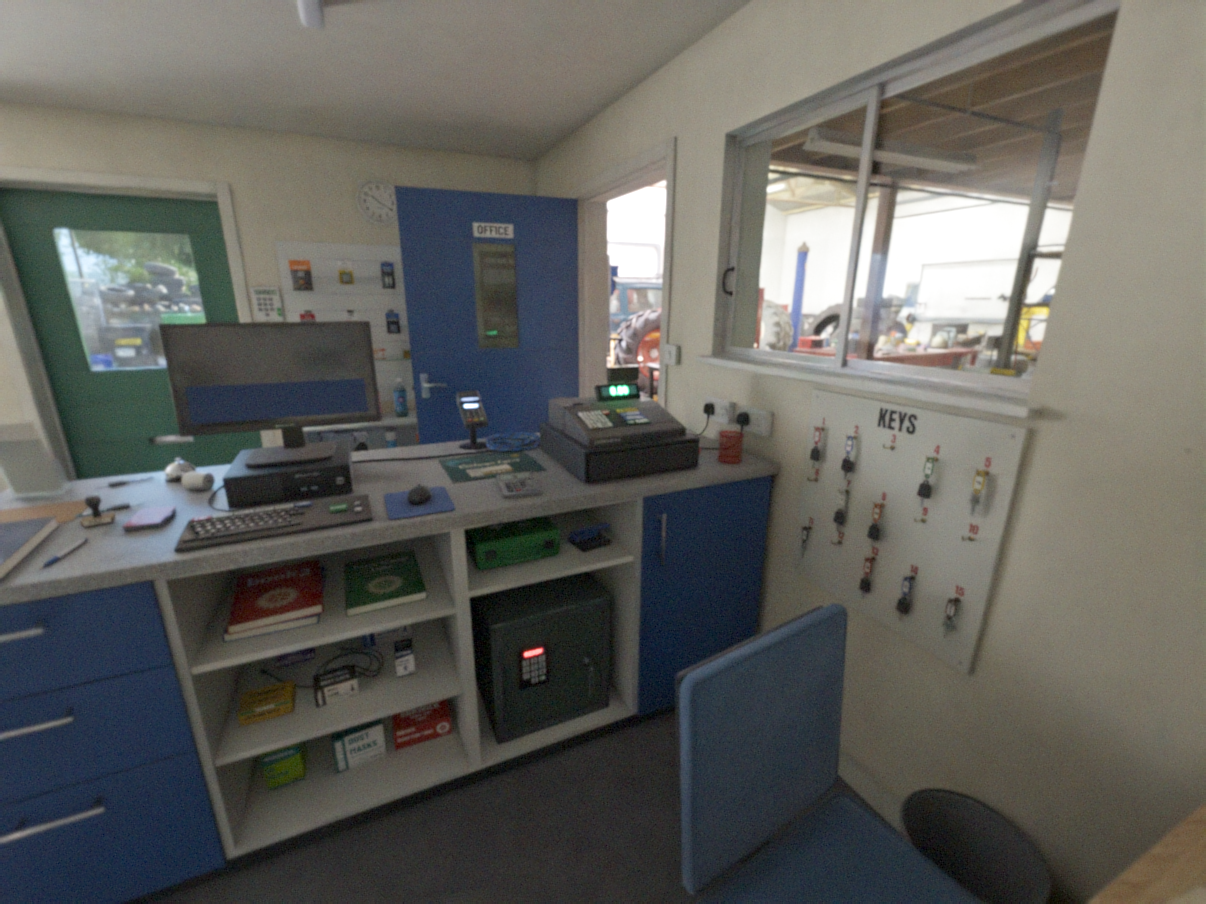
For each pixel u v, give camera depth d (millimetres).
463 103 2536
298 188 3077
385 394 3551
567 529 1850
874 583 1483
